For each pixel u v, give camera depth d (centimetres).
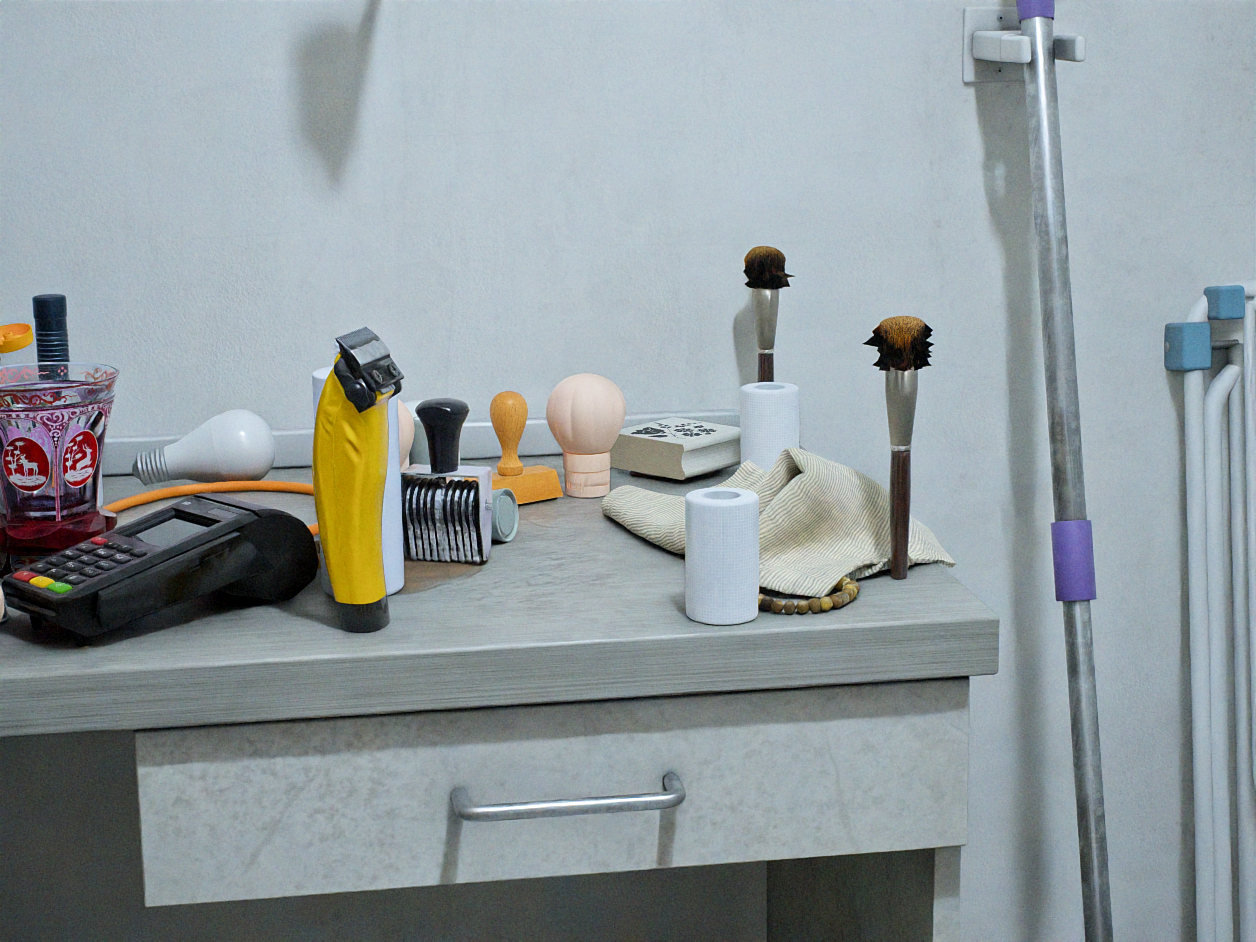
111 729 128.4
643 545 153.2
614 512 158.5
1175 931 202.1
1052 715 195.6
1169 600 195.0
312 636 133.2
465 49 175.5
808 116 180.9
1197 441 186.9
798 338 184.7
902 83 181.5
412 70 175.2
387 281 178.4
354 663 129.8
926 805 138.7
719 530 132.8
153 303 175.9
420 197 177.4
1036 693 194.9
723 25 178.2
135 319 175.9
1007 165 184.4
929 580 143.4
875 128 182.0
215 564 135.8
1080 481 169.7
